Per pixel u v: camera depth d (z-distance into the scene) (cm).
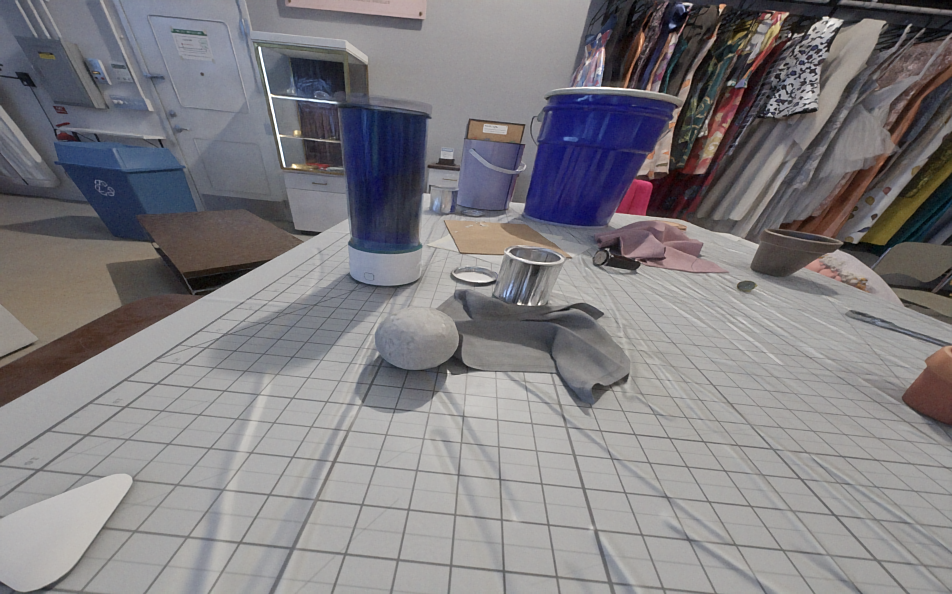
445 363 29.2
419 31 235.5
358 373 27.0
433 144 285.7
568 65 242.2
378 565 15.2
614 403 26.5
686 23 204.4
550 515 18.0
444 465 20.1
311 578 14.5
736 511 19.1
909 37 205.5
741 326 41.7
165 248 154.4
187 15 239.0
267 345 29.2
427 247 59.5
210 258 148.6
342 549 15.6
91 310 165.9
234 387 24.3
